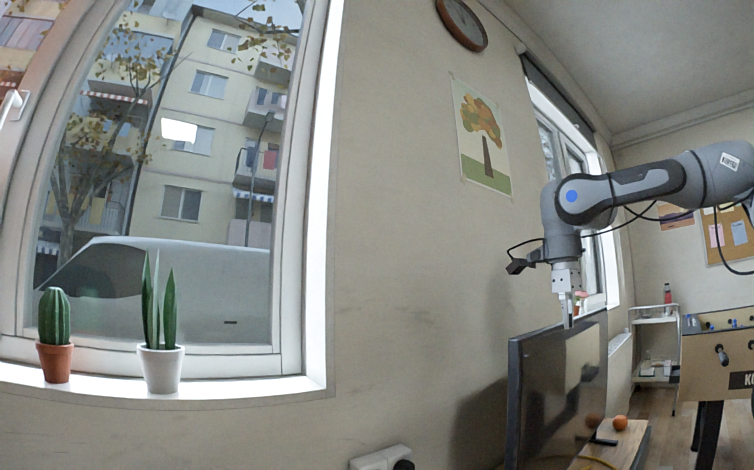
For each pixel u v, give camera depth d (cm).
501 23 144.4
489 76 113.7
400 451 53.5
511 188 103.4
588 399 68.9
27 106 29.4
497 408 78.9
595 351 75.7
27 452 16.5
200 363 48.2
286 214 65.1
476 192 89.2
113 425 27.9
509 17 145.3
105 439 26.2
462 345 73.9
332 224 58.2
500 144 105.1
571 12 134.5
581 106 217.7
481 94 104.9
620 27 134.5
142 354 35.2
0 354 22.4
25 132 30.1
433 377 66.3
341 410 51.5
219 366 50.3
